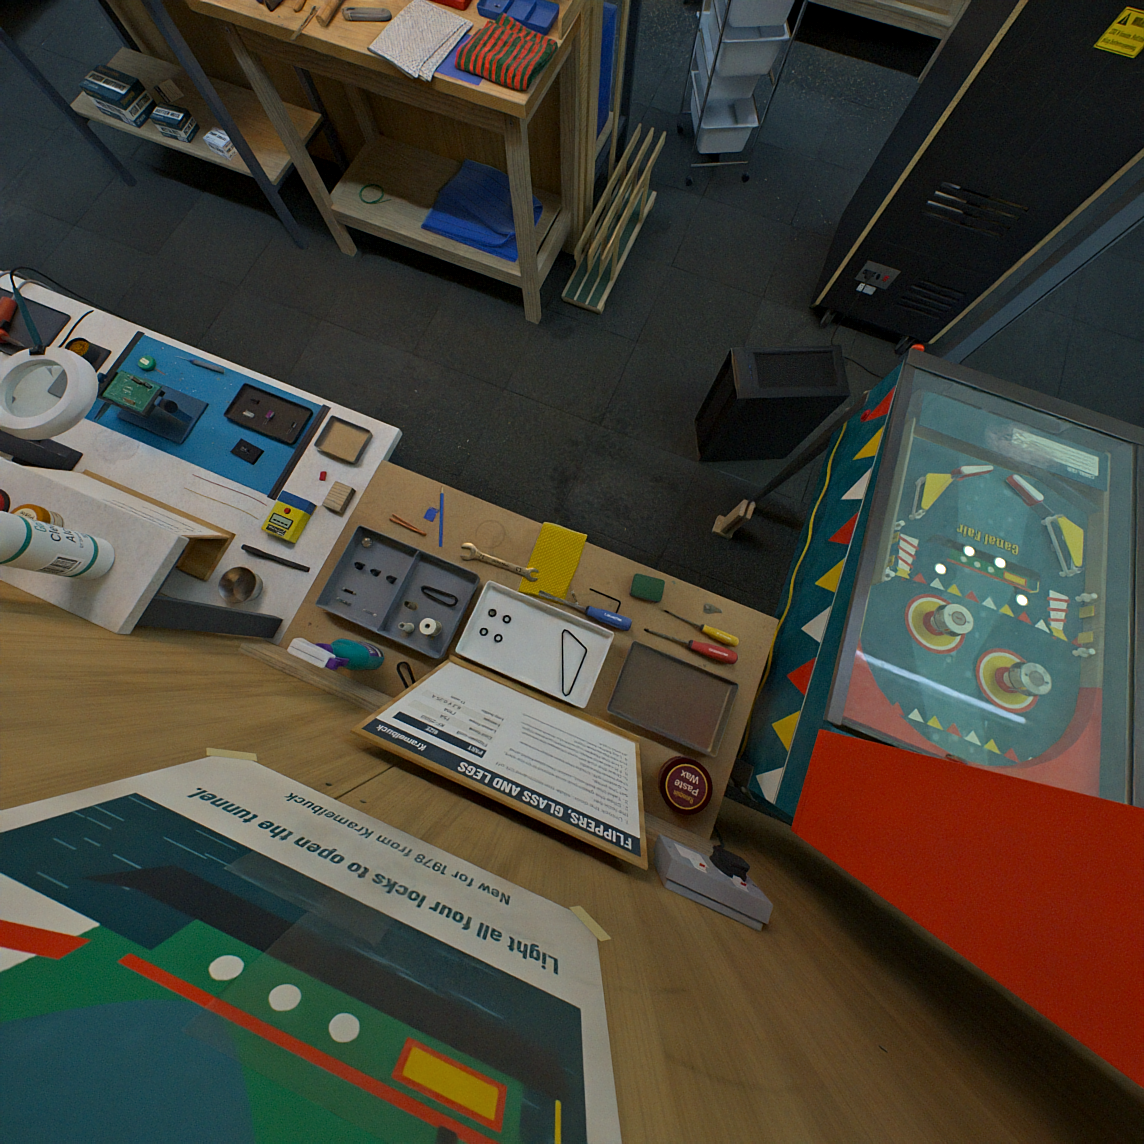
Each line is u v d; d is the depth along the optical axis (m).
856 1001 0.483
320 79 1.912
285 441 1.071
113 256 2.151
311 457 1.081
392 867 0.367
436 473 1.915
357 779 0.501
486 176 1.922
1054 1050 0.583
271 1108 0.178
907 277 1.744
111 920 0.225
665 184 2.270
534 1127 0.213
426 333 2.067
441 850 0.425
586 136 1.708
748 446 1.795
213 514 1.048
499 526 0.962
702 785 0.816
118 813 0.298
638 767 0.763
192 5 1.336
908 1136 0.314
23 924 0.206
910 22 2.263
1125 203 1.279
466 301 2.107
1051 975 0.327
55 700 0.400
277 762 0.461
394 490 0.979
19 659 0.445
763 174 2.286
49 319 1.158
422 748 0.589
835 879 1.044
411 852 0.401
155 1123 0.159
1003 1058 0.497
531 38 1.256
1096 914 0.317
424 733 0.622
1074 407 0.953
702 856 0.633
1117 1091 0.540
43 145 2.299
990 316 1.686
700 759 0.862
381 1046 0.220
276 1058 0.196
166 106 1.887
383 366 2.028
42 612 0.593
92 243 2.167
